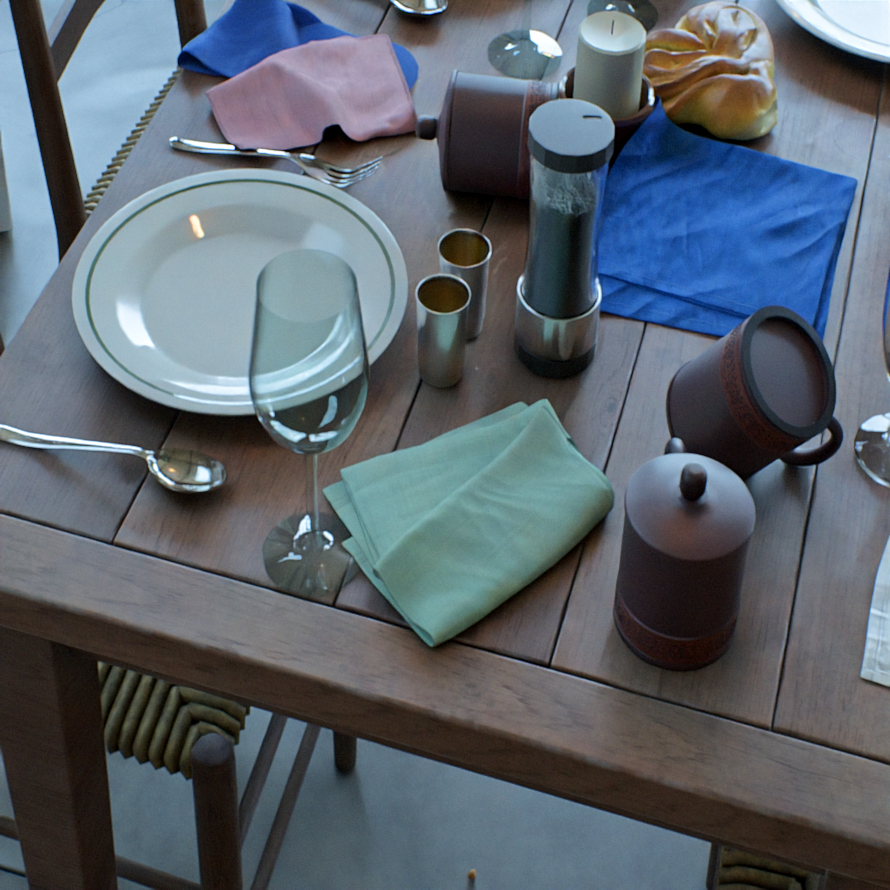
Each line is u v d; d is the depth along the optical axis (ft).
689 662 4.062
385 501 4.340
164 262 4.931
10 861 6.709
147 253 4.920
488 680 4.045
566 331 4.616
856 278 5.015
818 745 3.969
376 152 5.336
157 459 4.419
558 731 3.957
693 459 4.063
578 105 4.456
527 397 4.659
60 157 6.475
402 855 6.775
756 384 4.173
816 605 4.219
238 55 5.604
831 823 3.819
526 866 6.760
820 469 4.516
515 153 5.012
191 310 4.805
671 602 3.962
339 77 5.532
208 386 4.556
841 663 4.106
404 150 5.346
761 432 4.201
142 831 6.811
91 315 4.701
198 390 4.538
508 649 4.106
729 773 3.897
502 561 4.207
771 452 4.265
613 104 5.222
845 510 4.425
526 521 4.278
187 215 5.015
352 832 6.836
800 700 4.033
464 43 5.731
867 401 4.686
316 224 5.011
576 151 4.330
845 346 4.825
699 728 3.974
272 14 5.632
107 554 4.259
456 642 4.130
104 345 4.625
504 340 4.802
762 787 3.875
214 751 5.095
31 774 4.806
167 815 6.861
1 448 4.479
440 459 4.438
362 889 6.673
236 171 5.115
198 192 5.063
